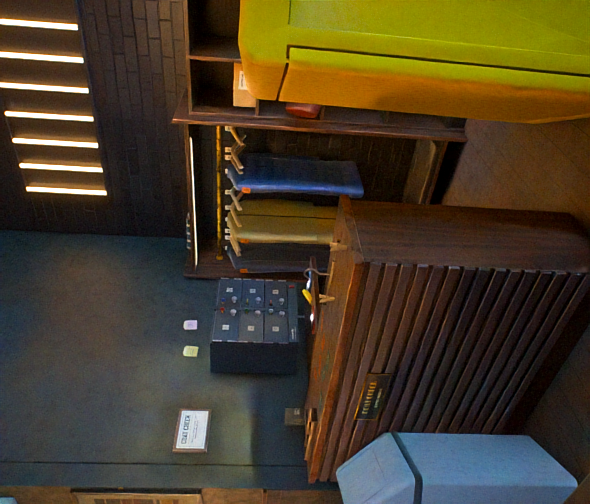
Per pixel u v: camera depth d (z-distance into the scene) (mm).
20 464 2376
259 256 3509
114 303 3278
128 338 3051
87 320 3140
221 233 3886
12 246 3656
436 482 1749
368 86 1528
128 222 3795
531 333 1785
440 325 1765
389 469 1844
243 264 3434
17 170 3490
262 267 3431
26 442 2466
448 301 1691
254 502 2469
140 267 3588
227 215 3782
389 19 1330
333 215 3539
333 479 2402
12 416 2571
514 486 1769
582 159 1866
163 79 3125
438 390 2004
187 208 3732
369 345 1800
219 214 3417
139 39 2971
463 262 1610
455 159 3076
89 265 3559
